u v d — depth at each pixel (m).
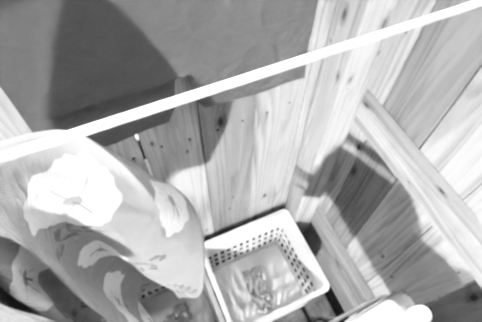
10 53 0.411
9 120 0.643
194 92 0.275
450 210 0.765
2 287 0.310
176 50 0.501
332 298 1.625
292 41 0.577
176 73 0.531
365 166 1.082
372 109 0.905
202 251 0.509
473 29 0.622
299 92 0.942
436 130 0.776
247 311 1.573
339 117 0.932
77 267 0.419
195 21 0.478
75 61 0.454
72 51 0.442
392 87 0.863
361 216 1.209
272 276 1.652
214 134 0.934
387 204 1.043
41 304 0.341
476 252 0.738
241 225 1.521
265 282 1.625
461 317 0.912
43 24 0.404
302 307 1.605
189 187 1.092
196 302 1.592
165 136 0.857
